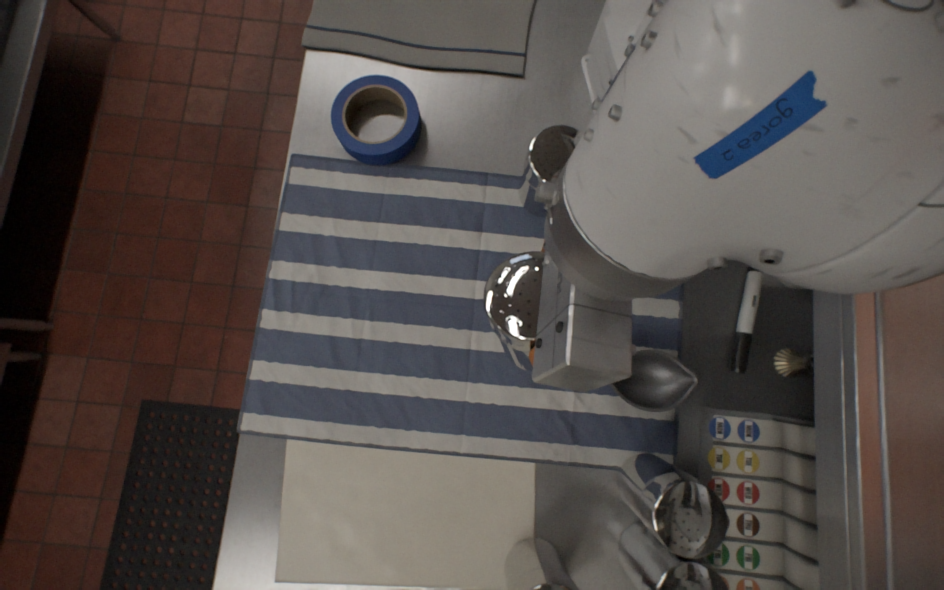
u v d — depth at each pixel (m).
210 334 1.382
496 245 0.478
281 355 0.462
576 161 0.148
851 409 0.280
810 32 0.082
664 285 0.158
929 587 0.260
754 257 0.128
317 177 0.491
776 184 0.100
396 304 0.470
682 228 0.123
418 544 0.436
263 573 0.433
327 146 0.497
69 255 1.421
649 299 0.471
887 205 0.099
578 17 0.520
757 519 0.408
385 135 0.499
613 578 0.432
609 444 0.449
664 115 0.101
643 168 0.113
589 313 0.182
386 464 0.447
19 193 1.450
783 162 0.095
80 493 1.315
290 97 1.499
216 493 1.314
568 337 0.177
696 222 0.119
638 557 0.390
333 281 0.474
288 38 1.530
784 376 0.458
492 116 0.502
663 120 0.102
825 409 0.300
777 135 0.091
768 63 0.085
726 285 0.473
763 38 0.084
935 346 0.280
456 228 0.481
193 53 1.522
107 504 1.311
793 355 0.451
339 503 0.441
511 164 0.494
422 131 0.499
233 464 1.320
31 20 1.260
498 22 0.514
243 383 1.361
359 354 0.462
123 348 1.377
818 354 0.310
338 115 0.474
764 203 0.106
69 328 1.386
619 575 0.432
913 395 0.276
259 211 1.441
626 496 0.416
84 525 1.302
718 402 0.456
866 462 0.272
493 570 0.432
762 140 0.093
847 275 0.118
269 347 0.464
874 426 0.275
